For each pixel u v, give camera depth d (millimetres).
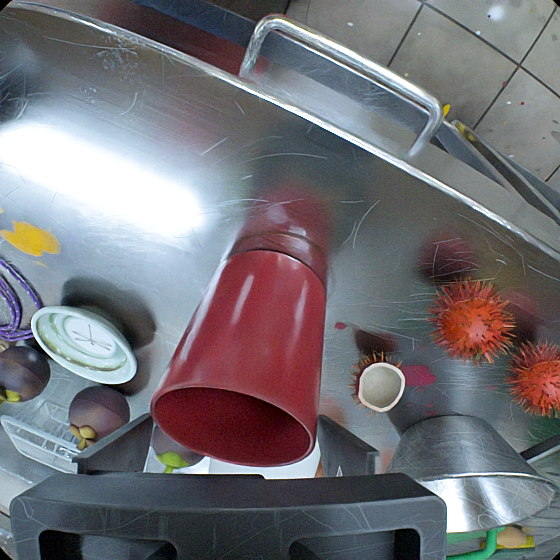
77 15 136
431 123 232
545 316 203
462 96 838
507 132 872
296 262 201
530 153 893
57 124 171
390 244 189
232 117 158
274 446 182
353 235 189
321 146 160
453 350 178
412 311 217
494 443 247
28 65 151
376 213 178
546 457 312
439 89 838
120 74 151
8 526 397
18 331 314
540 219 283
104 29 138
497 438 257
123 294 251
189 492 74
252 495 74
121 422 326
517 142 883
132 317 267
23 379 293
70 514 62
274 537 67
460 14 718
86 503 63
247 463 179
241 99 152
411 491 76
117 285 245
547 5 643
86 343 288
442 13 727
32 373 300
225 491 76
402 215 176
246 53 221
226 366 136
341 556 79
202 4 637
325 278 211
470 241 179
